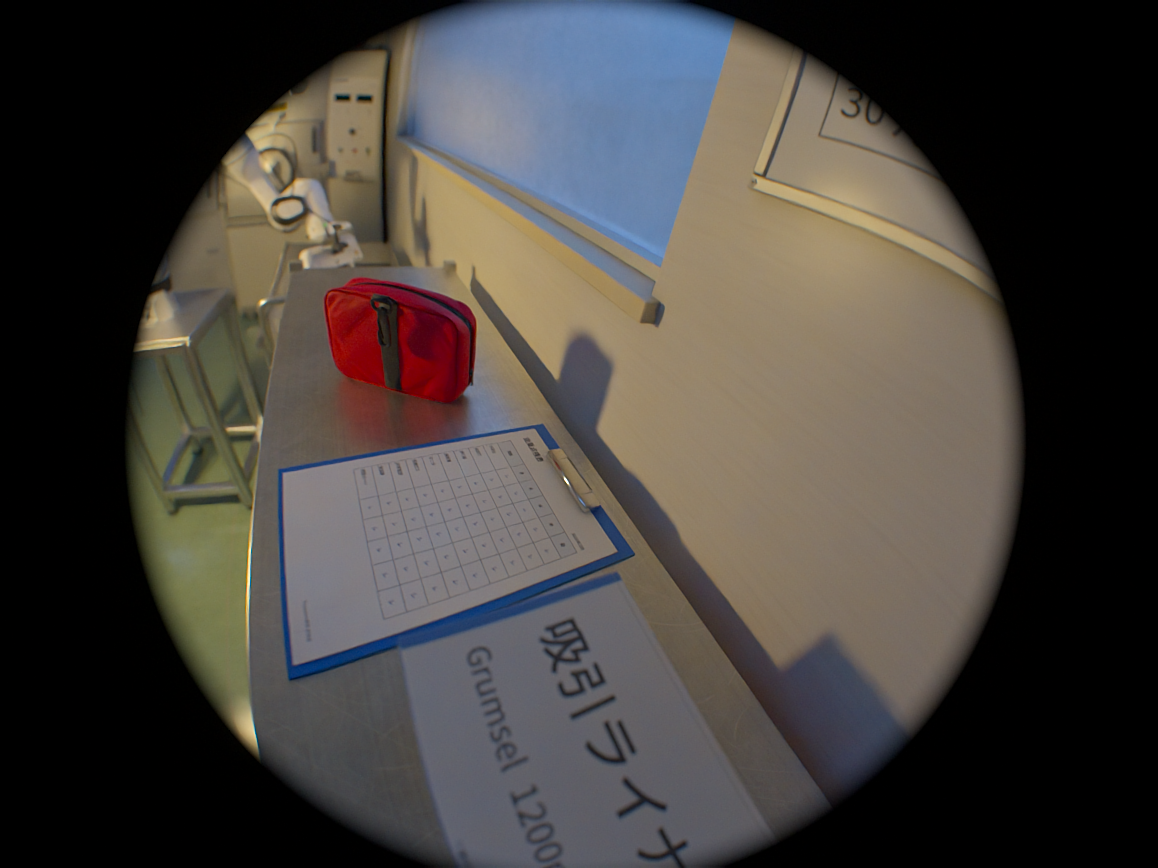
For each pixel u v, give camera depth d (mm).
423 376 506
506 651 219
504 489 436
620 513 449
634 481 518
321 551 332
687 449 424
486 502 416
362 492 391
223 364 2171
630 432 510
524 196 780
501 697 200
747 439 354
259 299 2527
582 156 643
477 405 551
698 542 429
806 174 252
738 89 292
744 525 371
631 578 386
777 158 268
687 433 420
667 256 405
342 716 244
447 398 528
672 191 485
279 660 259
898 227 207
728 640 407
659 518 484
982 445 197
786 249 291
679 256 390
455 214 1088
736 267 335
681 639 345
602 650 231
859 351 257
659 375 445
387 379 519
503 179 888
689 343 398
